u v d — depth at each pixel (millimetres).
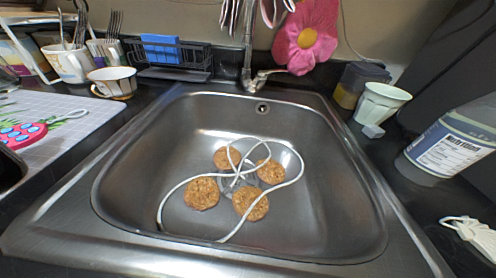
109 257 147
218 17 454
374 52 466
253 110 465
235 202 337
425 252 174
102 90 346
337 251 230
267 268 152
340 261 163
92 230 165
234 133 511
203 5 440
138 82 462
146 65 548
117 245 155
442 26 355
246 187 370
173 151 410
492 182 256
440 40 356
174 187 353
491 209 230
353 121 394
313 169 397
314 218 324
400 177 262
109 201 207
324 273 154
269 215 333
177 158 413
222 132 511
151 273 142
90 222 171
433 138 225
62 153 239
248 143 497
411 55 461
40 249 148
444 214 217
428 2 386
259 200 343
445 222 208
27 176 205
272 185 391
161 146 358
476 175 274
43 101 340
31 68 424
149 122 318
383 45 453
